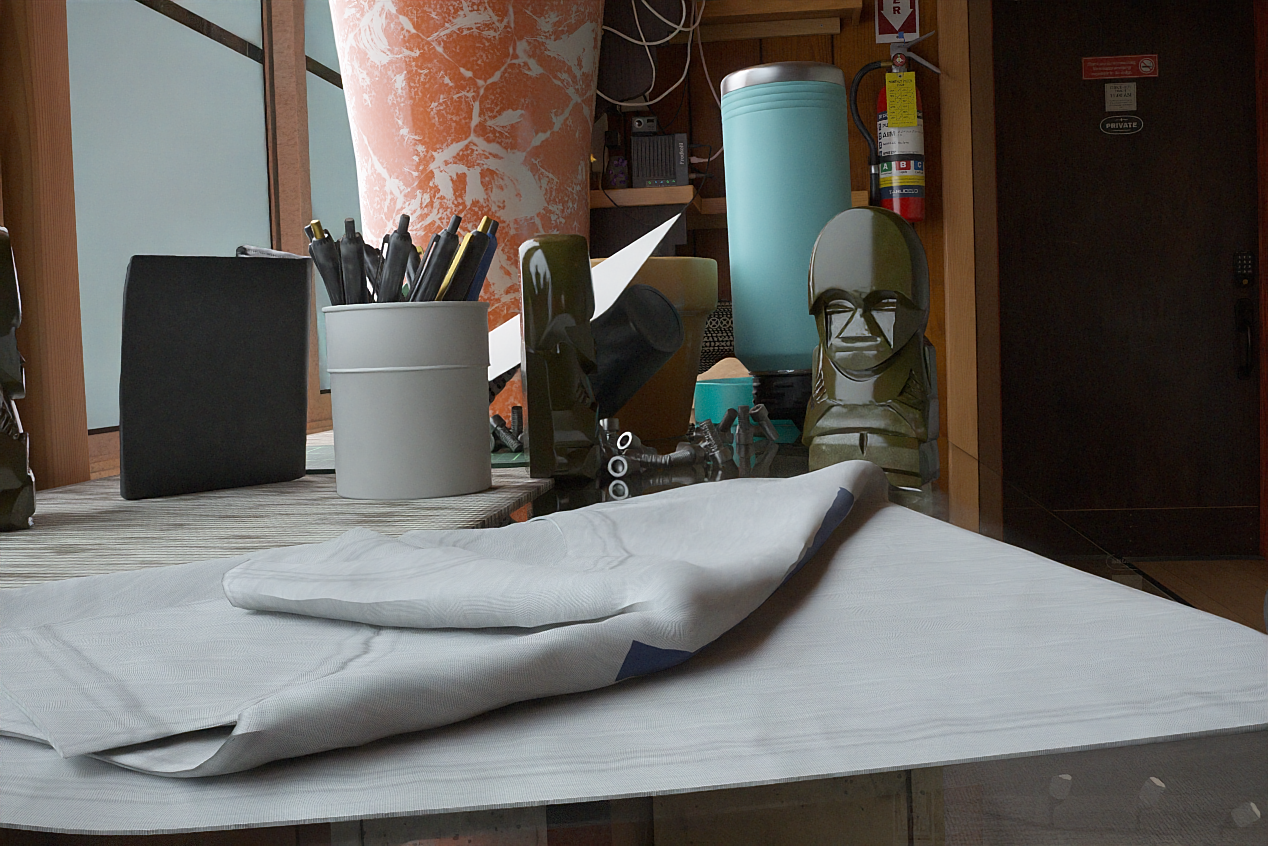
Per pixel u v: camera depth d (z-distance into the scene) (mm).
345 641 272
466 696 216
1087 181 4242
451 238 556
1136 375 4264
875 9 2958
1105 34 4201
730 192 886
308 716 199
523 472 668
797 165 853
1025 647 262
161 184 1151
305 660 256
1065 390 4300
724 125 889
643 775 195
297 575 297
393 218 1028
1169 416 4258
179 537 469
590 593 262
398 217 1025
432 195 1010
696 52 3024
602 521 405
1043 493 4333
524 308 639
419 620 276
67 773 197
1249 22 4134
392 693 209
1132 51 4193
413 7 986
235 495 605
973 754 198
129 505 577
